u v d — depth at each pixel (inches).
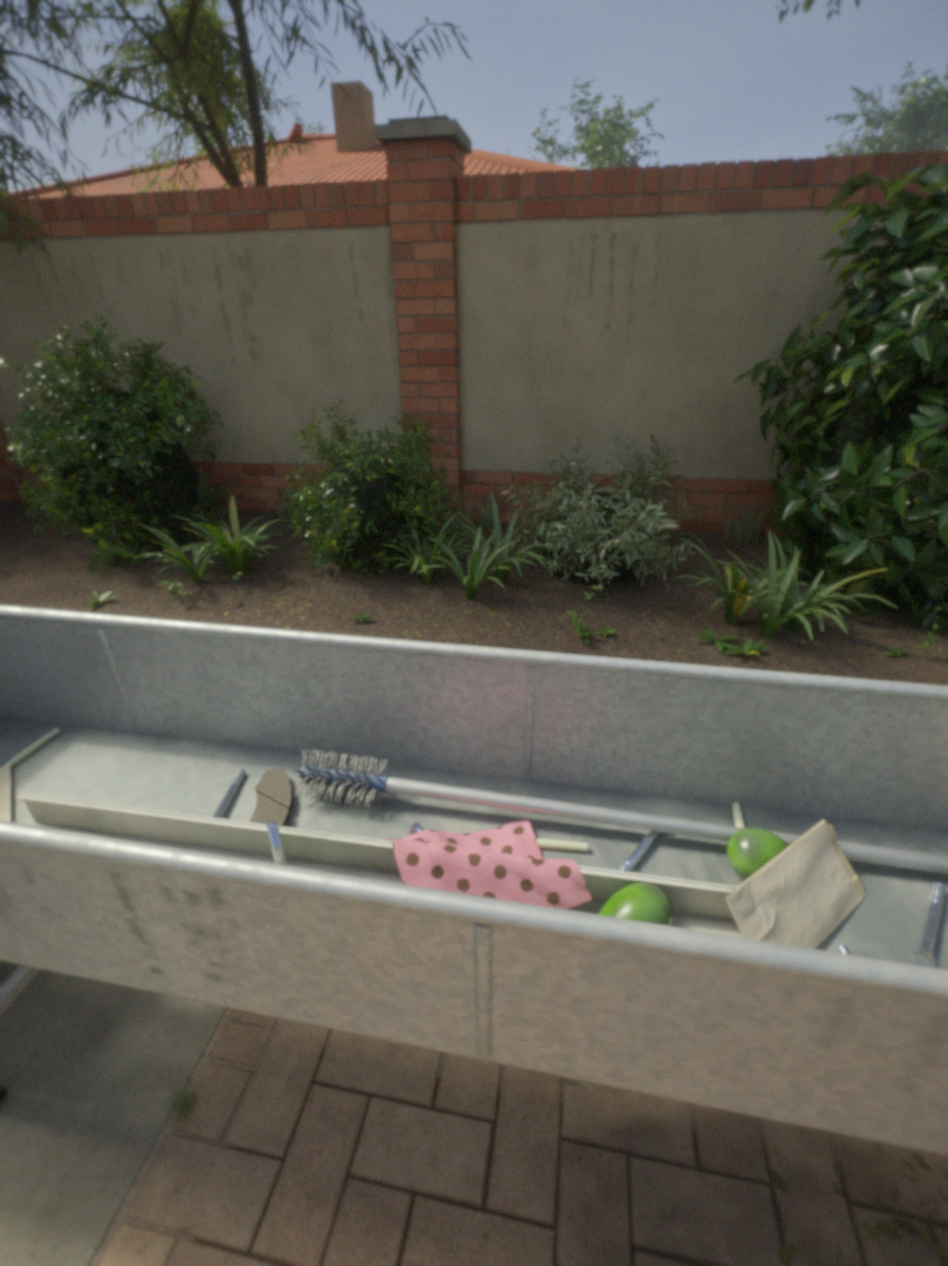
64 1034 43.29
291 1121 38.42
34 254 137.24
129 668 37.68
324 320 132.43
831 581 101.09
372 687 34.69
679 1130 37.80
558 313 123.15
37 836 20.70
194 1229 33.93
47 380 110.77
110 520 120.90
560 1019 20.35
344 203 120.48
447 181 113.59
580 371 127.76
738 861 28.24
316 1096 39.63
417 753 36.61
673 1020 19.14
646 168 108.74
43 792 35.42
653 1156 36.71
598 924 17.45
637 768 33.95
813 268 111.59
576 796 34.67
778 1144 37.14
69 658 38.26
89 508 120.38
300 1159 36.71
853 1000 17.02
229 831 30.53
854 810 32.55
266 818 32.48
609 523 103.78
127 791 35.42
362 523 113.33
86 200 129.20
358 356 134.86
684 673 30.11
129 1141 37.60
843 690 28.92
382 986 21.47
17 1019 44.26
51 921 23.77
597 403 130.27
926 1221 33.95
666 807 33.83
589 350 125.45
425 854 28.24
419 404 135.12
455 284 122.74
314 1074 40.92
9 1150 37.26
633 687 31.33
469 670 32.78
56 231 133.66
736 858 28.33
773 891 26.06
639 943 17.15
